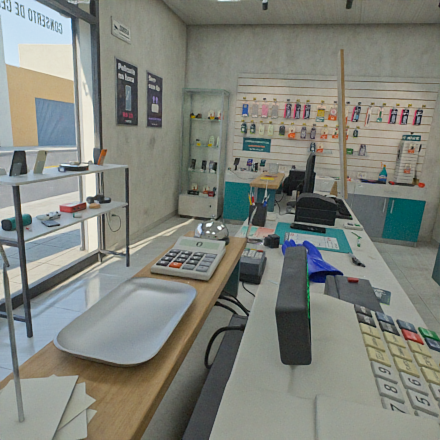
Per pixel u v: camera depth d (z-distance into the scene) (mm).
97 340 380
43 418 251
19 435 236
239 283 901
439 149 4312
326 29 4296
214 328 685
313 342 381
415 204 4147
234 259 665
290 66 4497
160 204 4525
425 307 2711
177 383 530
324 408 273
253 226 1477
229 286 817
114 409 292
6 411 256
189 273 556
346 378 329
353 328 427
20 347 1909
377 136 4431
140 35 3483
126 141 3465
